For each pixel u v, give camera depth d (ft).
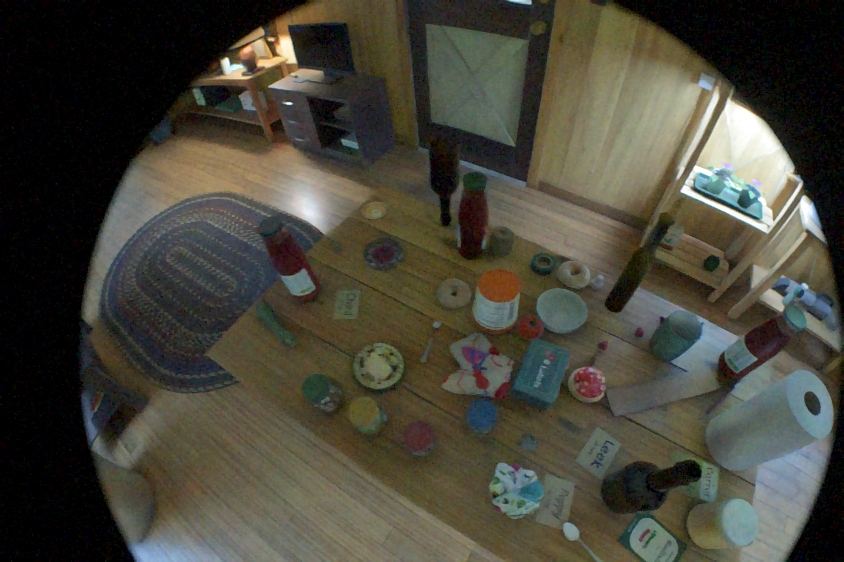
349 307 2.697
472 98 6.407
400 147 8.101
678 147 5.121
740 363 2.249
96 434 4.060
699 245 5.993
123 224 7.056
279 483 4.317
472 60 5.771
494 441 2.198
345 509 4.186
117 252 6.556
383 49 6.316
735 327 5.571
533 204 7.024
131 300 5.807
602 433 2.214
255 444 4.562
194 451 4.483
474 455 2.152
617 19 4.033
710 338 2.590
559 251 6.360
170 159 8.414
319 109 7.017
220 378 5.021
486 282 2.374
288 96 6.802
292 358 2.482
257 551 3.899
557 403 2.324
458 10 5.051
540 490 1.937
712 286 5.571
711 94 4.174
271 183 7.465
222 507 4.134
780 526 3.958
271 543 3.954
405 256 2.981
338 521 4.114
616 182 6.227
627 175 6.002
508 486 1.957
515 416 2.277
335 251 3.011
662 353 2.427
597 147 5.896
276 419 4.744
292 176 7.580
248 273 6.063
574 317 2.620
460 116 6.868
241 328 2.611
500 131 6.672
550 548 1.892
